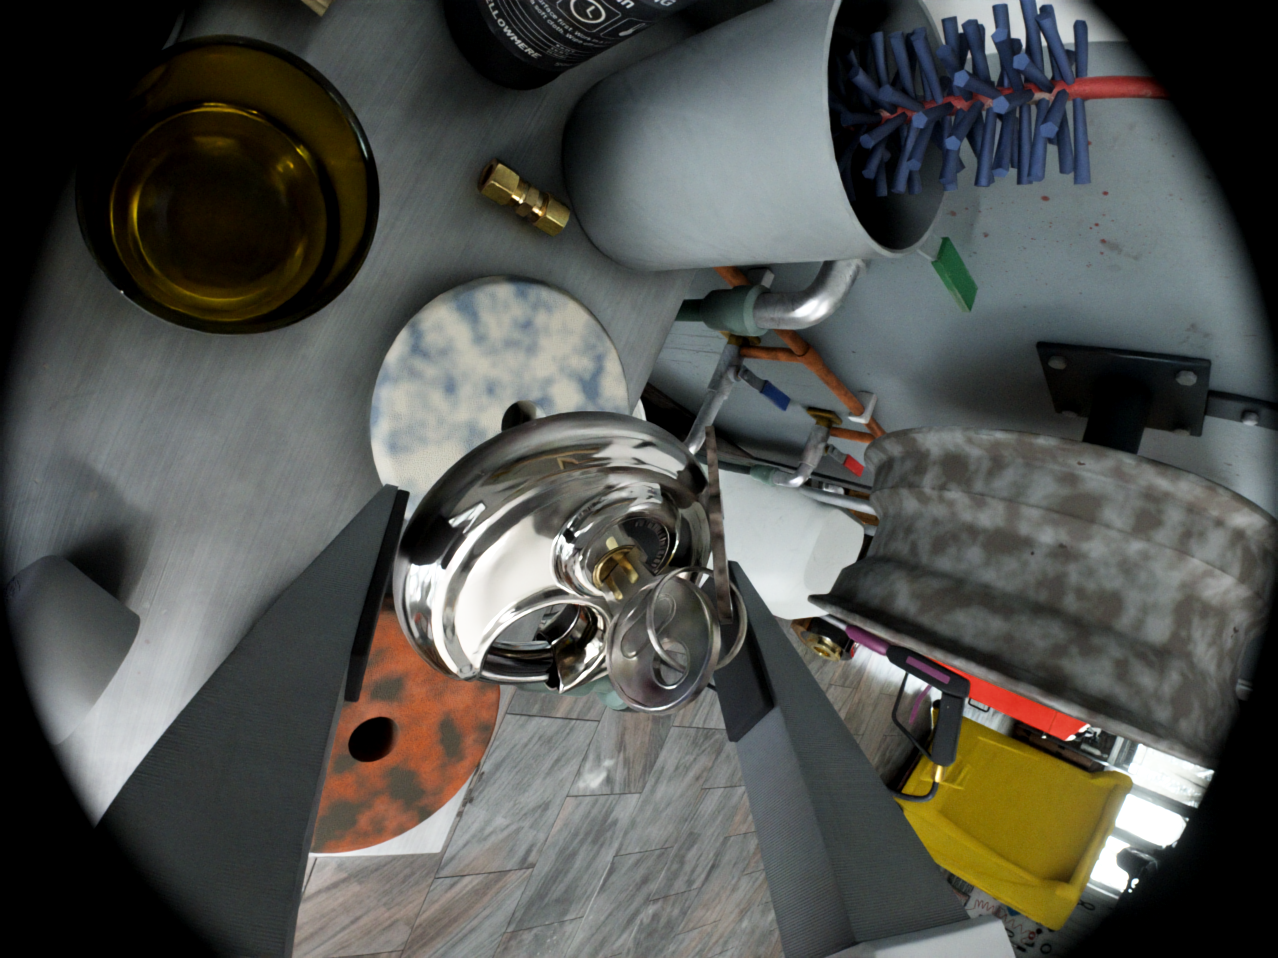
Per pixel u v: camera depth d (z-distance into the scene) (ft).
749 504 3.554
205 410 0.664
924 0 0.789
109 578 0.624
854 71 0.584
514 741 4.805
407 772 0.859
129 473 0.621
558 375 0.884
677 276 1.110
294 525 0.763
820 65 0.534
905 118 0.623
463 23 0.707
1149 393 1.473
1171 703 0.926
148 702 0.674
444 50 0.744
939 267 1.109
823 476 4.582
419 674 0.839
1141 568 1.032
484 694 0.923
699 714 6.479
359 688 0.242
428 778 0.886
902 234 0.756
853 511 6.270
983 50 0.513
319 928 3.920
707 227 0.765
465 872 4.759
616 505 0.326
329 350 0.746
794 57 0.556
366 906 4.167
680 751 6.407
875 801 0.269
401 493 0.303
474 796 4.650
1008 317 1.534
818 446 2.991
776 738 0.290
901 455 1.511
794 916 0.242
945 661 1.102
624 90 0.782
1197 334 1.183
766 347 2.332
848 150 0.655
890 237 0.765
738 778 7.411
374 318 0.775
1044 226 1.151
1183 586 1.002
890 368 2.207
